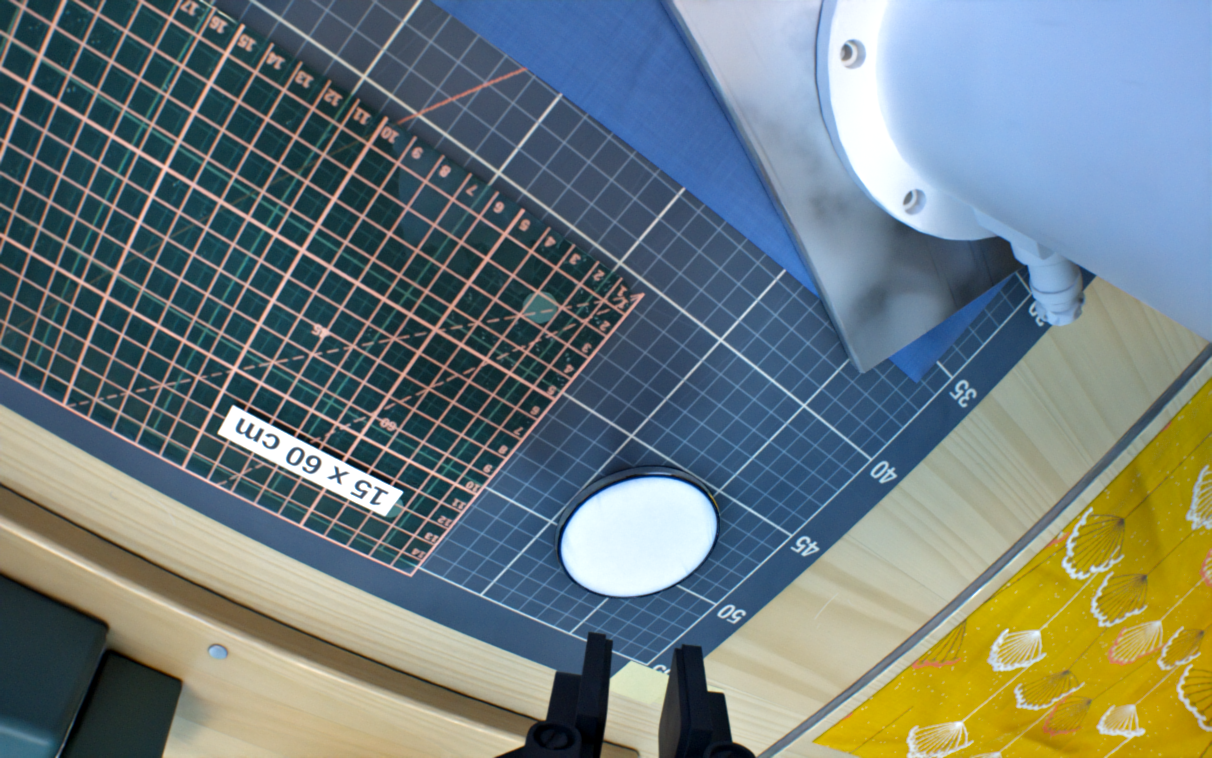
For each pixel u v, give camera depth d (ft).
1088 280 0.913
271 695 0.973
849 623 1.206
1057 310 0.753
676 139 0.725
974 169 0.563
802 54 0.667
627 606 1.061
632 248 0.780
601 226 0.761
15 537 0.763
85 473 0.803
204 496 0.840
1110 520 1.228
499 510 0.927
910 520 1.098
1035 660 1.439
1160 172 0.355
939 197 0.735
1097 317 0.964
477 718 1.092
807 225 0.763
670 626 1.102
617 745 1.271
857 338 0.849
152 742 0.822
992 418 1.022
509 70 0.664
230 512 0.859
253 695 0.968
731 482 0.972
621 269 0.790
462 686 1.110
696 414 0.905
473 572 0.974
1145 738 1.754
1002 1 0.471
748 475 0.972
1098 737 1.793
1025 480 1.111
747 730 1.326
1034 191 0.491
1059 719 1.654
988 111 0.504
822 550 1.078
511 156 0.707
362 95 0.650
